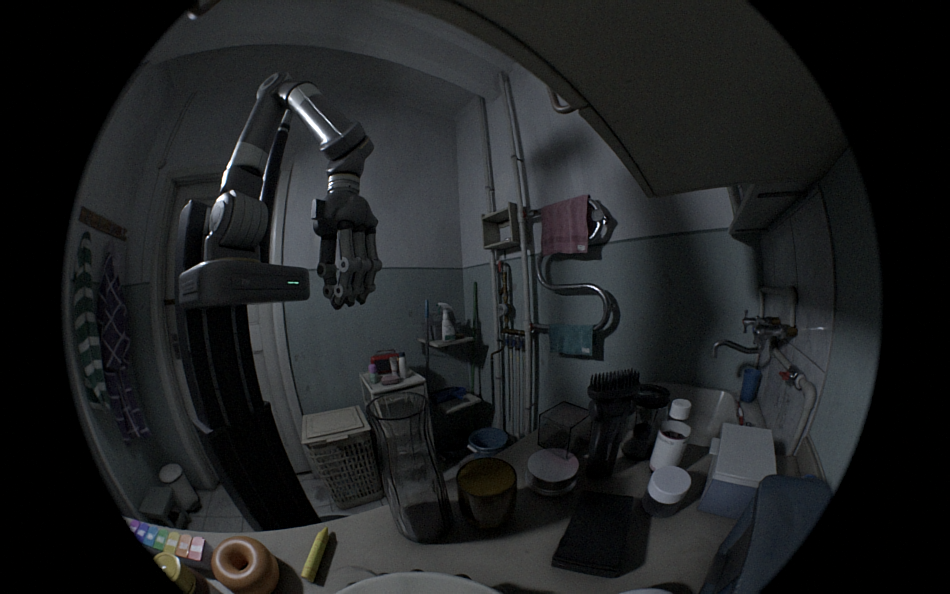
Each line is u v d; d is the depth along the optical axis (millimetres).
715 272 554
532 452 381
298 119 984
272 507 329
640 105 125
